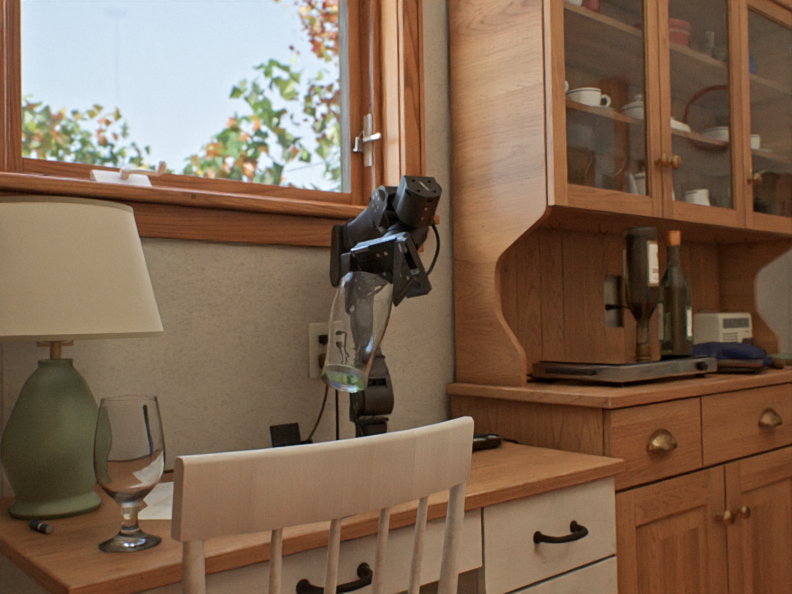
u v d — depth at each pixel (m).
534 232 2.039
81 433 1.085
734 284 2.619
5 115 1.240
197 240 1.460
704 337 2.391
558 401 1.585
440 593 1.029
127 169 1.401
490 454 1.506
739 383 1.821
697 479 1.709
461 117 1.847
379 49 1.842
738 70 2.187
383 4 1.831
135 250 1.122
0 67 1.237
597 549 1.395
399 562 1.099
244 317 1.519
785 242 2.494
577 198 1.695
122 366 1.362
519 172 1.711
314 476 0.826
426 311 1.828
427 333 1.828
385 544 0.909
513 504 1.256
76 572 0.841
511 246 1.736
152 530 1.003
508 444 1.619
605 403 1.500
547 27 1.659
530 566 1.278
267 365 1.548
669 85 1.951
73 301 1.016
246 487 0.791
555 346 2.080
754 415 1.887
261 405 1.537
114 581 0.826
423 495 0.941
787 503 1.987
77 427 1.084
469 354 1.824
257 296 1.539
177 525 0.775
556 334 2.084
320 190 1.781
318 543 0.993
